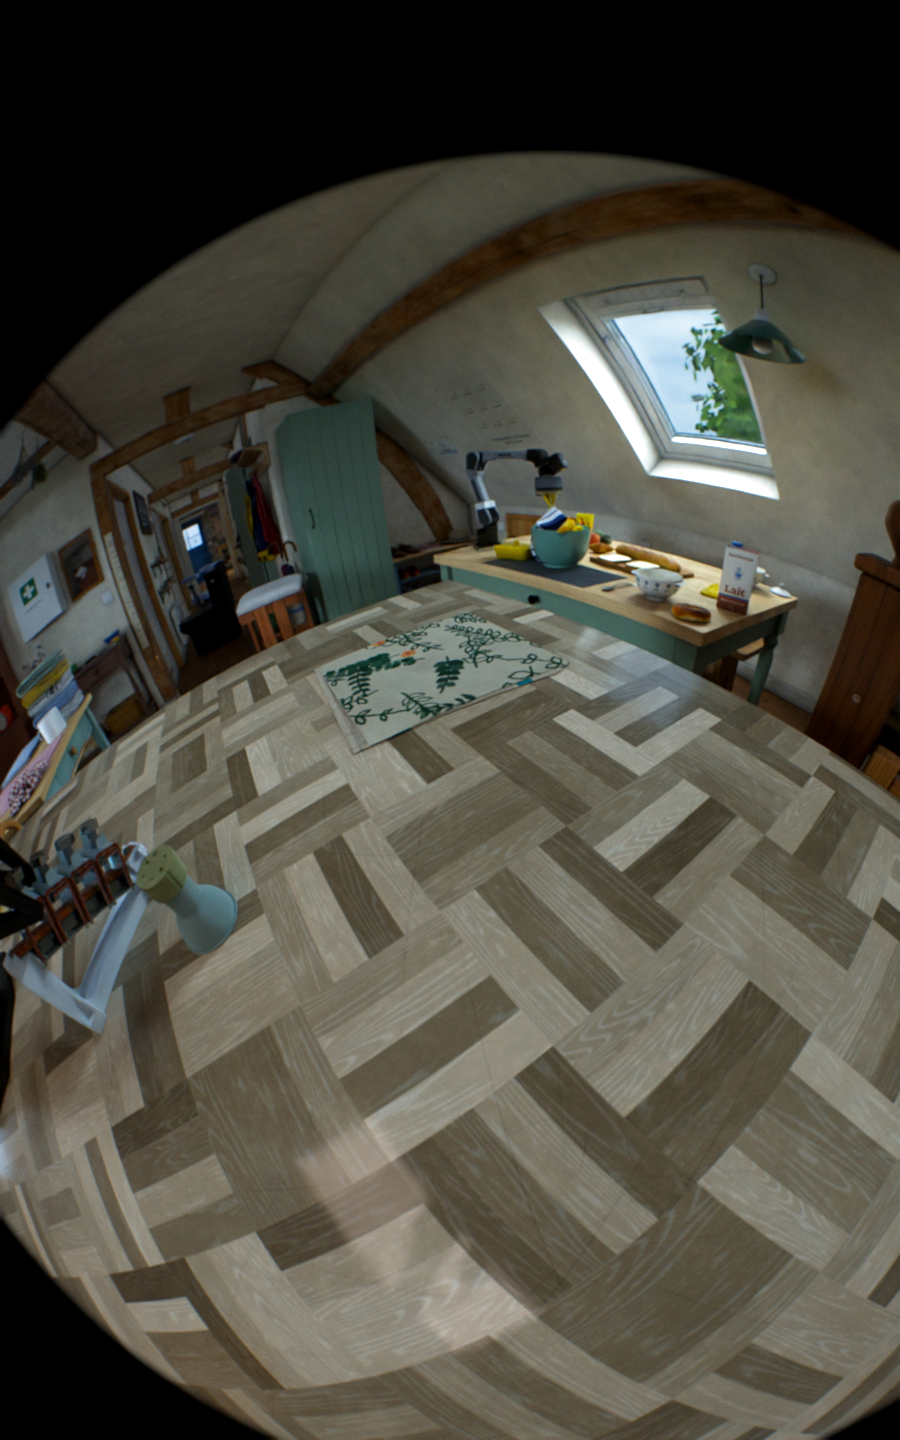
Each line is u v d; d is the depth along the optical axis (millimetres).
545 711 348
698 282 394
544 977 197
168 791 297
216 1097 138
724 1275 91
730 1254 98
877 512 910
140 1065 136
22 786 507
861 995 176
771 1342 54
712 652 1042
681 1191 124
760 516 1432
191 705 414
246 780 301
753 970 194
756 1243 100
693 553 2004
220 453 2882
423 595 596
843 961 191
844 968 188
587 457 1694
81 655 1455
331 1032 173
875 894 219
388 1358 57
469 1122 149
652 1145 140
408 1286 91
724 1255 99
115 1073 126
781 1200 113
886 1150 115
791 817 265
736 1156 132
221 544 7412
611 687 375
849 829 257
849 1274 71
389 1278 92
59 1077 103
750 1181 122
